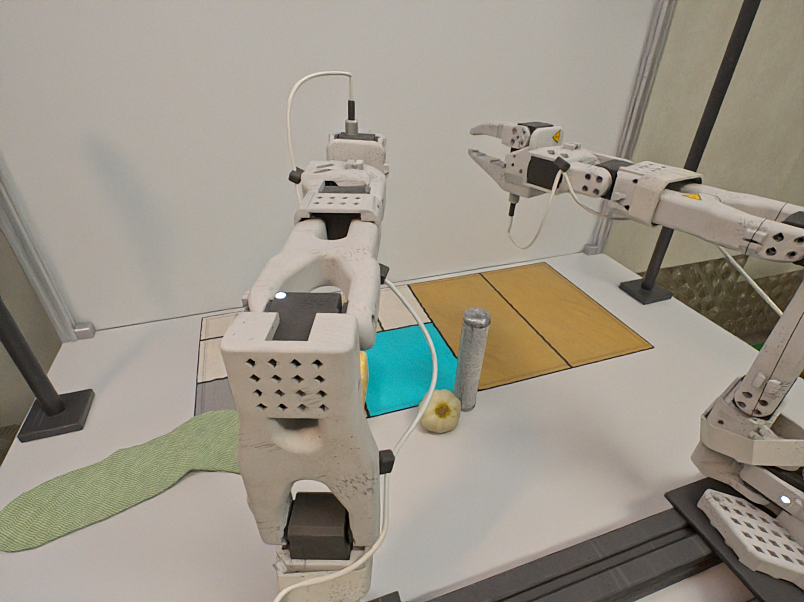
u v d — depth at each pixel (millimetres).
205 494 430
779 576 324
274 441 185
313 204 270
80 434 490
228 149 580
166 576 367
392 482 443
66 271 595
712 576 371
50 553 381
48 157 522
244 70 540
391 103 616
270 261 225
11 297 882
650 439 492
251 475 198
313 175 323
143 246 610
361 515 214
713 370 591
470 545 391
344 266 226
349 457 190
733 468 372
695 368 594
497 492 435
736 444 337
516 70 649
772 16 963
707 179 1161
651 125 1015
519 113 687
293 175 321
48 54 474
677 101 1003
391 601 311
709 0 898
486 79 642
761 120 1111
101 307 635
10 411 1009
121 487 430
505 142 419
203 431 489
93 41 481
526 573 334
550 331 659
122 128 531
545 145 405
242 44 525
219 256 652
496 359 604
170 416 513
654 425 509
